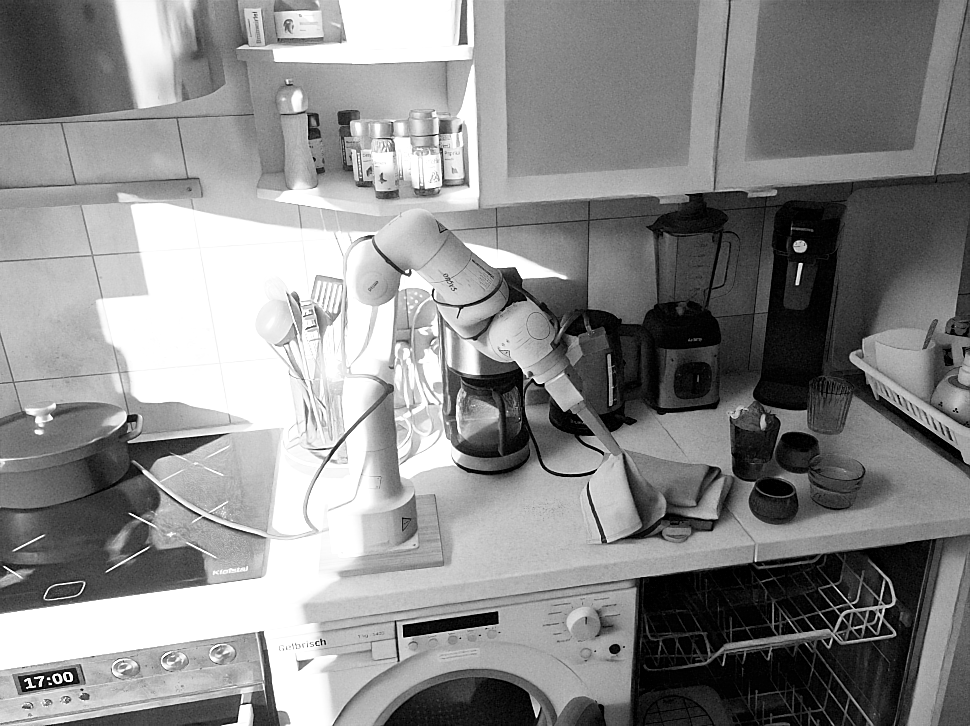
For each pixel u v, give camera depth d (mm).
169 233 1624
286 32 1414
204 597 1274
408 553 1336
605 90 1305
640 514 1395
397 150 1395
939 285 1942
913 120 1413
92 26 1106
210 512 1479
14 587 1307
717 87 1333
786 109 1367
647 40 1287
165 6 1210
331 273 1709
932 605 1607
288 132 1403
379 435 1285
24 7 1045
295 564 1341
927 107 1408
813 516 1422
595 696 1452
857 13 1327
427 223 1175
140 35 1169
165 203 1601
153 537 1416
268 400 1792
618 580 1362
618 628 1393
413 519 1366
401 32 1233
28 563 1362
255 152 1593
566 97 1298
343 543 1335
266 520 1451
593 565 1319
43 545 1406
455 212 1704
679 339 1714
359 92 1567
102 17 1115
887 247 1895
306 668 1322
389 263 1179
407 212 1186
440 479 1565
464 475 1576
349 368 1346
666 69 1309
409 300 1760
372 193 1396
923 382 1773
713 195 1786
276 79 1534
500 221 1727
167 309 1680
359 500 1334
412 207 1323
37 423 1536
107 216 1593
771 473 1551
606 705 1464
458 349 1481
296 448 1668
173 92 1240
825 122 1387
